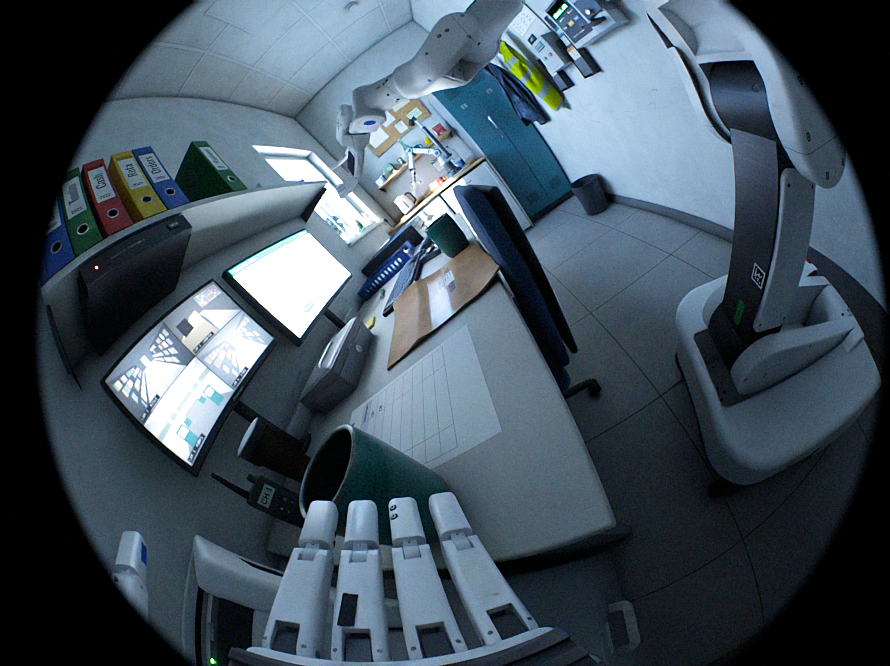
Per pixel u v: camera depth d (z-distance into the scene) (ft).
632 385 2.688
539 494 0.520
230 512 1.028
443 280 2.011
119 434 0.479
